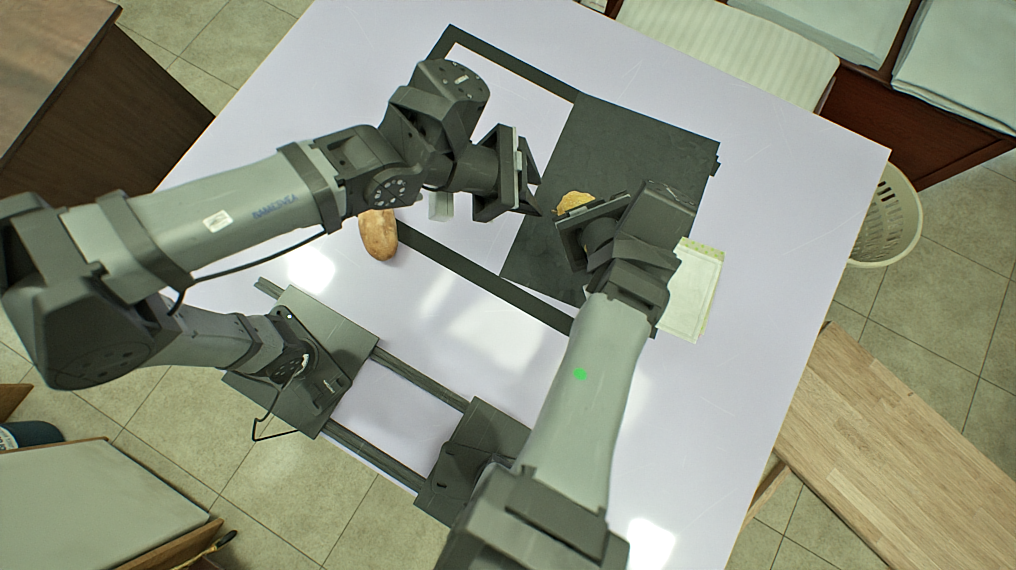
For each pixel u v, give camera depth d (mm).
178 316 378
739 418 685
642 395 693
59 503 1065
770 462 1430
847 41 1232
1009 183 1681
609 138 802
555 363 704
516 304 726
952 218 1644
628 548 222
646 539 643
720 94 828
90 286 247
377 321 718
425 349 707
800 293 735
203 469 1411
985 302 1567
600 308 338
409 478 645
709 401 691
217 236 300
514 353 707
